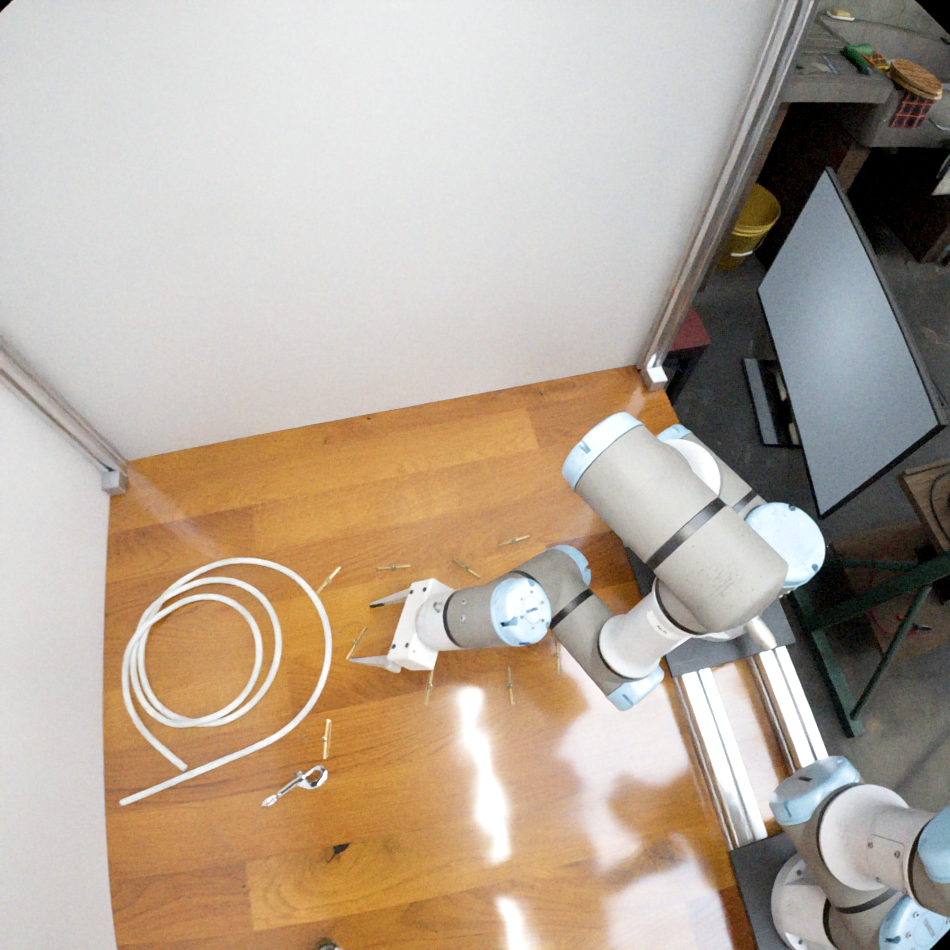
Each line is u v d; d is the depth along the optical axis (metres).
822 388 1.646
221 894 0.625
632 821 0.664
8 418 0.643
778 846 0.606
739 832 0.620
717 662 0.705
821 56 1.444
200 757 0.697
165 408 0.803
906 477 1.165
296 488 0.870
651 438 0.424
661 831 0.658
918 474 1.168
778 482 1.785
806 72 1.390
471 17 0.443
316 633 0.770
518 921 0.616
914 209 2.212
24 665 0.587
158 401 0.786
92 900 0.580
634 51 0.494
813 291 1.687
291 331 0.728
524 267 0.719
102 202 0.509
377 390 0.879
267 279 0.646
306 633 0.770
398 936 0.609
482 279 0.722
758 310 2.117
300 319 0.713
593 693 0.734
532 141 0.563
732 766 0.655
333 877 0.637
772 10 0.470
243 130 0.487
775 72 0.502
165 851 0.645
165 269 0.598
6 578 0.589
